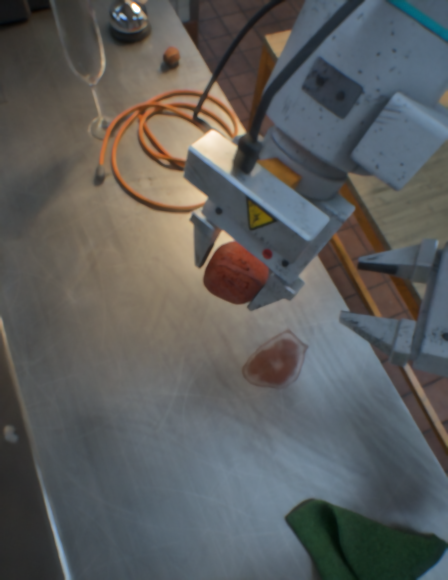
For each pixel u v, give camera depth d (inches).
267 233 8.05
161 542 17.44
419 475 18.99
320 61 7.19
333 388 20.23
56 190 23.47
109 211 23.16
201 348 20.59
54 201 23.20
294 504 18.26
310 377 20.37
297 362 20.59
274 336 21.03
